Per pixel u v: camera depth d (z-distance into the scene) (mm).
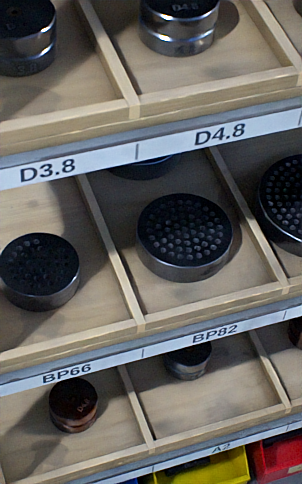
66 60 561
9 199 803
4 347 708
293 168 816
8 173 519
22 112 530
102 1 599
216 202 815
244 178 835
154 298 746
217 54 573
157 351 740
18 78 548
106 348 724
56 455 911
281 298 758
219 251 752
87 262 765
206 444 938
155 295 747
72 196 809
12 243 745
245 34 587
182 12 549
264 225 789
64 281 724
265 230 791
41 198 806
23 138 513
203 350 963
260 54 575
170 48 563
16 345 710
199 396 962
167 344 736
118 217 797
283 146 863
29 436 923
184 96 531
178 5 553
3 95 538
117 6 597
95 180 823
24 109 532
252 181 833
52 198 806
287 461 1177
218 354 996
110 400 953
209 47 577
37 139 518
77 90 545
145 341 730
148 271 762
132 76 555
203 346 966
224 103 547
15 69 543
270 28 573
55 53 558
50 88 544
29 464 904
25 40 528
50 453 912
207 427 928
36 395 952
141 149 541
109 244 763
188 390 966
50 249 744
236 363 990
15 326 721
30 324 723
